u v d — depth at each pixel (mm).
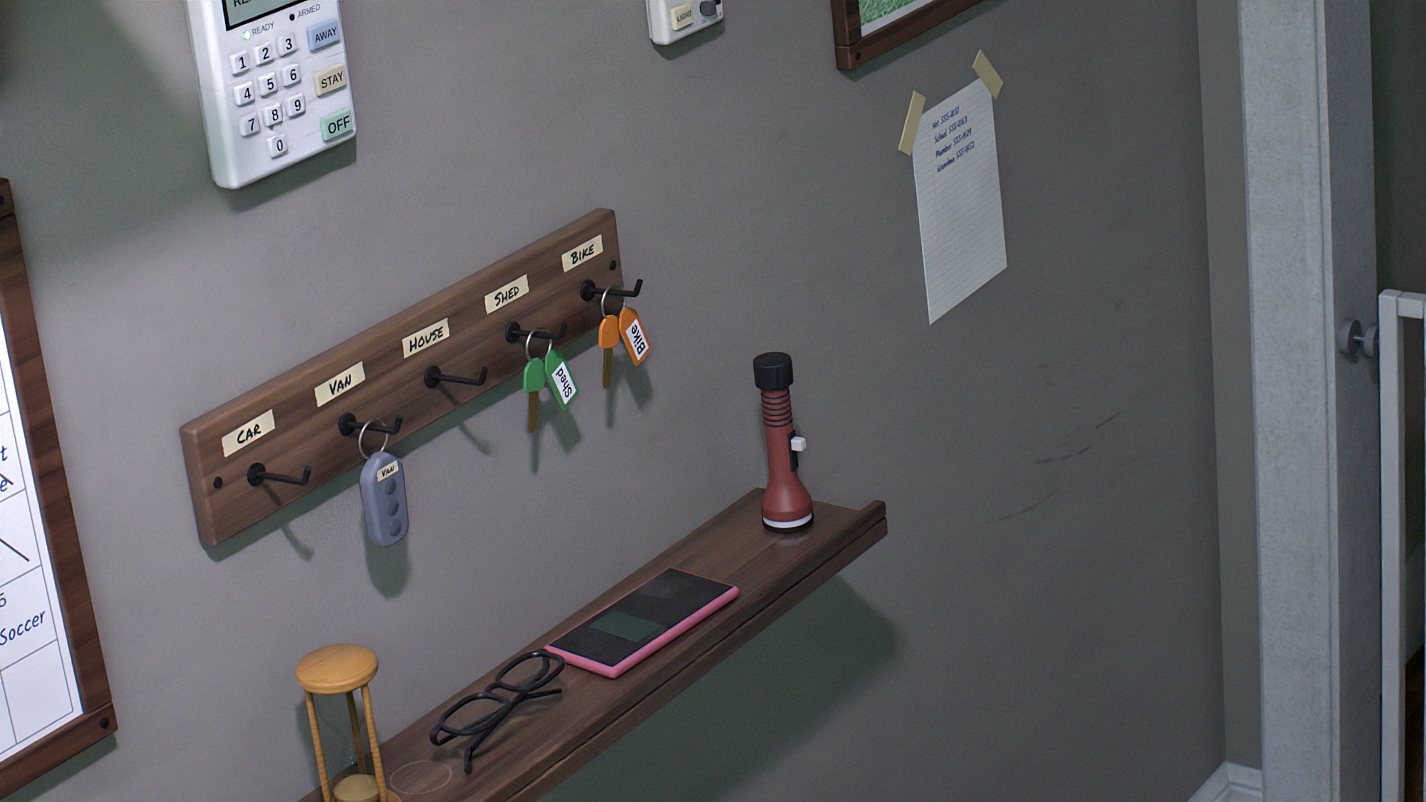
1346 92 2796
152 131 1662
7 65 1564
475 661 1955
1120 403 2758
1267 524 2924
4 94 1564
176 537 1703
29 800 1615
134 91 1647
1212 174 2867
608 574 2077
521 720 1889
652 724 2141
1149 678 2879
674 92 2095
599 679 1937
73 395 1625
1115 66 2684
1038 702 2674
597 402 2048
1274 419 2882
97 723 1635
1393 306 2792
